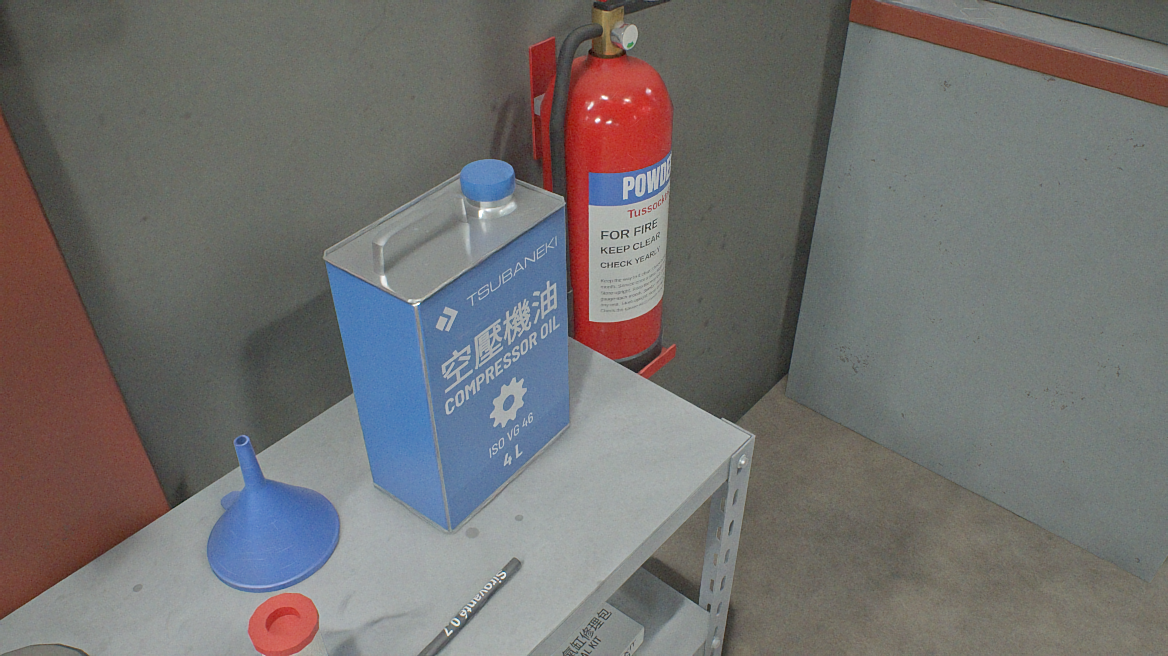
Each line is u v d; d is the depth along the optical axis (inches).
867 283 68.90
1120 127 51.78
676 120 51.27
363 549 31.71
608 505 33.26
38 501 29.10
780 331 77.23
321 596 30.19
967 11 55.63
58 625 29.24
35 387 27.47
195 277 31.64
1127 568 65.46
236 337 34.07
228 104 29.91
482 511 33.05
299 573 30.51
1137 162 52.07
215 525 32.08
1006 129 56.28
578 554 31.54
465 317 27.97
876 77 60.40
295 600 25.47
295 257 34.67
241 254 32.73
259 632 24.66
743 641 61.52
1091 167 53.94
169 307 31.33
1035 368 62.84
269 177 32.31
